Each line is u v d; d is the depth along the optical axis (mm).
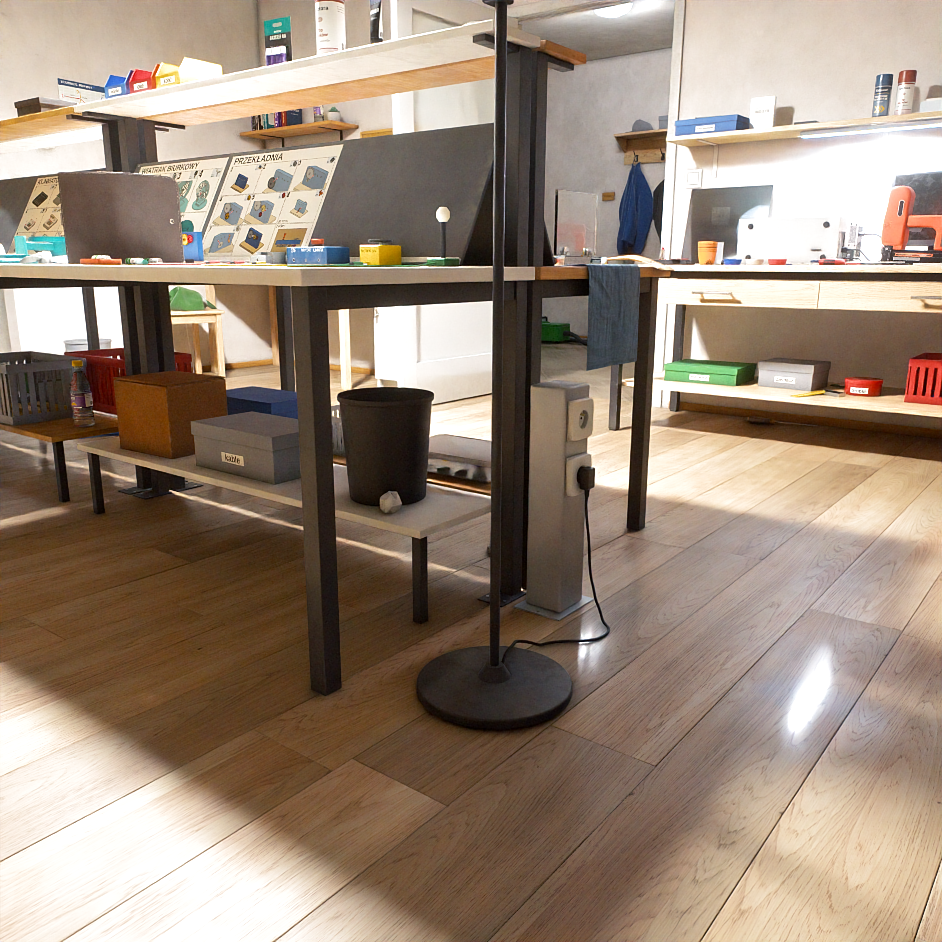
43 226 2760
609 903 1015
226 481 2091
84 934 968
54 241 2250
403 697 1491
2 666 1602
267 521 2497
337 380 5468
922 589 1995
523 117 1695
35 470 3095
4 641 1707
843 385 3700
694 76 4063
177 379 2368
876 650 1679
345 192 1951
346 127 5386
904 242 3103
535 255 1802
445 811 1182
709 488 2877
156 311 2689
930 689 1527
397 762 1298
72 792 1224
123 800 1206
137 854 1097
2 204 2990
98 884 1044
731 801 1207
